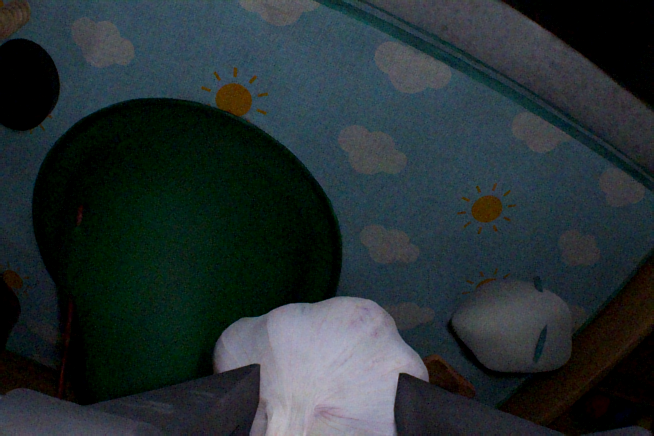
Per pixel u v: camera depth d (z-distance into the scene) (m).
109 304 0.294
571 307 0.418
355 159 0.342
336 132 0.331
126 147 0.325
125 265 0.296
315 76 0.310
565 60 0.327
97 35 0.294
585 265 0.390
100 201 0.313
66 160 0.343
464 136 0.330
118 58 0.303
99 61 0.304
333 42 0.297
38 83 0.286
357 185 0.354
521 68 0.333
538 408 0.460
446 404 0.098
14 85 0.287
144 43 0.298
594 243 0.377
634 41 1.146
